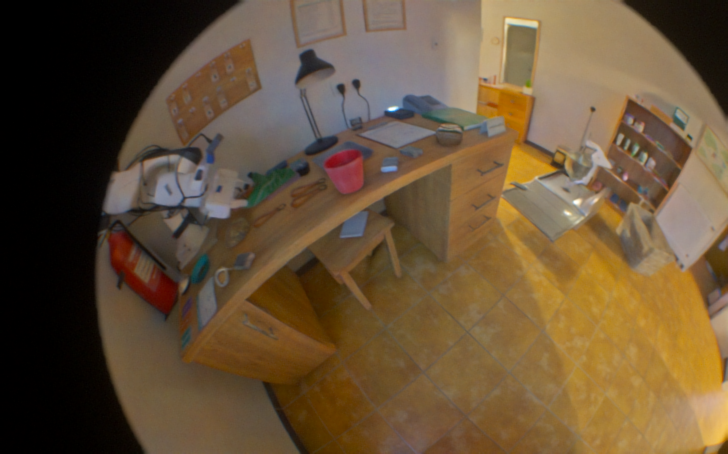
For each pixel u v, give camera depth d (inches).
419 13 17.45
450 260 48.90
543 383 35.90
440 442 31.37
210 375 18.82
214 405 15.50
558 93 55.06
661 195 42.30
